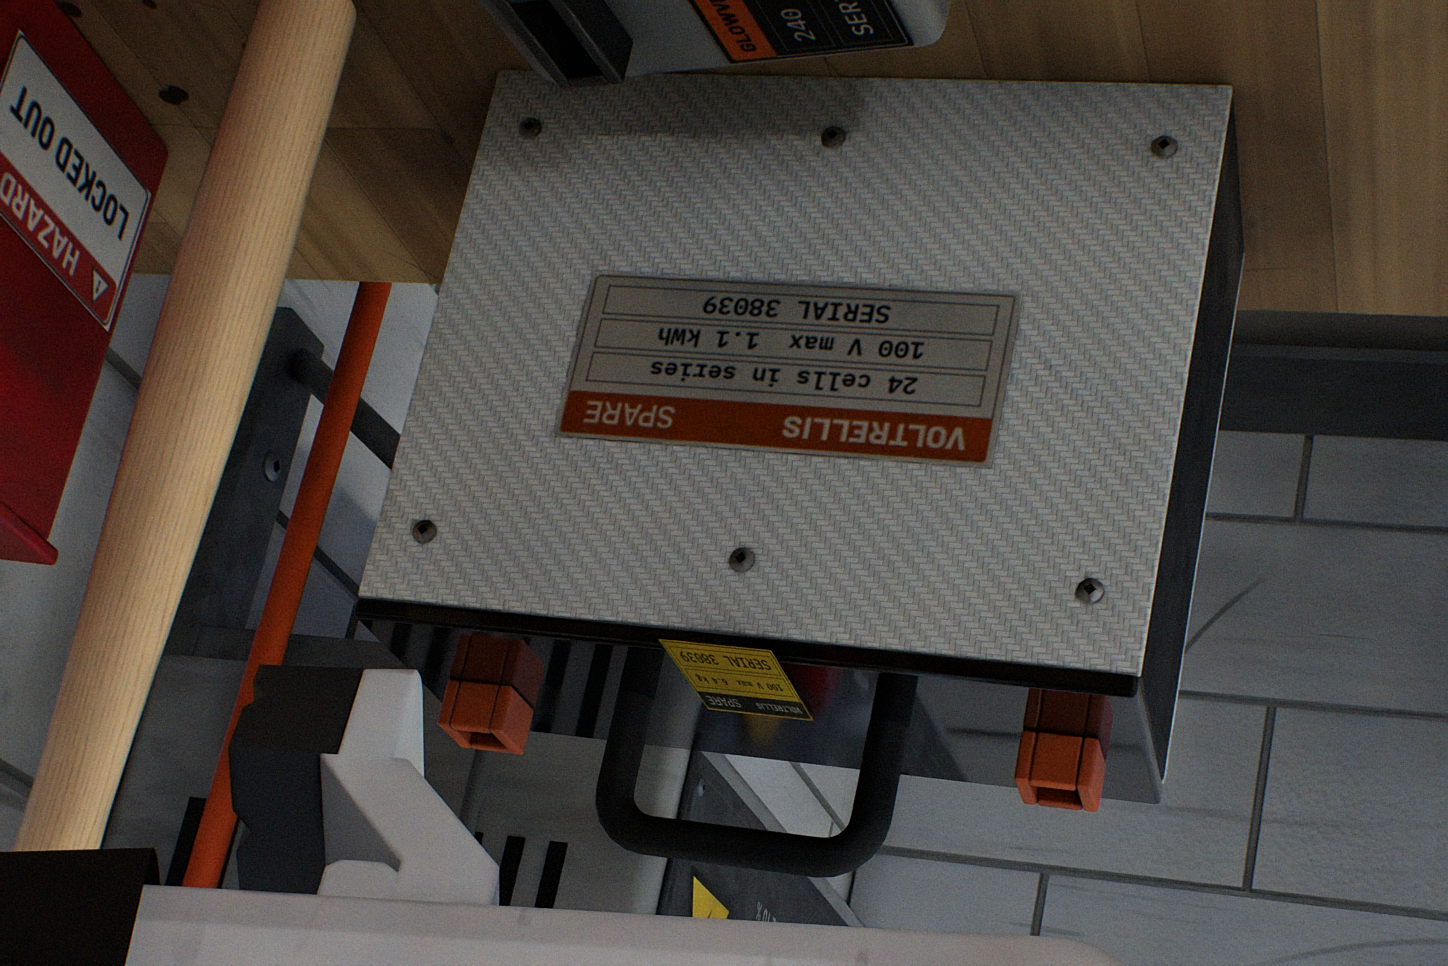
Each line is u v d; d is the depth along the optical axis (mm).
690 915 991
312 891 203
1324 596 2297
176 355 593
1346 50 569
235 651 1086
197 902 162
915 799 2349
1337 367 2378
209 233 604
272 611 1006
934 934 164
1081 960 161
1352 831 2207
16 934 153
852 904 2330
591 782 973
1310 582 2307
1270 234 654
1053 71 602
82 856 165
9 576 1004
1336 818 2216
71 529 1043
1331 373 2378
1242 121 605
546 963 157
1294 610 2302
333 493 1266
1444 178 611
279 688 203
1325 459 2348
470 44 646
